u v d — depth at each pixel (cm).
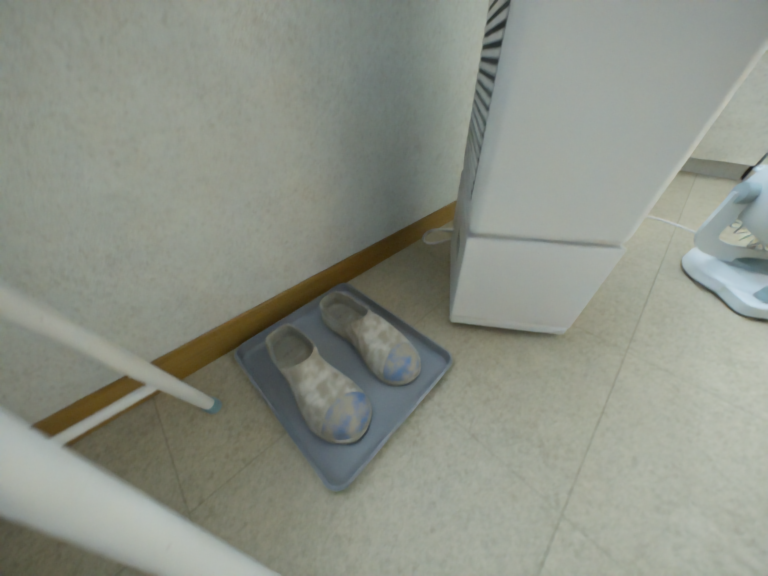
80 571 26.1
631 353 43.4
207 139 30.0
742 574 25.0
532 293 39.2
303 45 32.2
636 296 53.4
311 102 36.0
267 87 31.7
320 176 42.3
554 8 19.9
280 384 40.3
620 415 36.1
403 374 37.9
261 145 34.2
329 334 47.3
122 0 21.8
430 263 63.4
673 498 29.4
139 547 8.9
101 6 21.3
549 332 44.3
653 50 20.5
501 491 30.2
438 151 60.3
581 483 30.6
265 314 46.9
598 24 20.1
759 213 45.0
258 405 38.3
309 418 34.2
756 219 45.7
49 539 27.9
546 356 43.4
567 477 31.0
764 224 44.8
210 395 39.6
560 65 22.0
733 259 53.0
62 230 25.6
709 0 18.4
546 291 38.5
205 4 25.1
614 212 29.3
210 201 33.2
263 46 29.6
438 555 26.4
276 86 32.3
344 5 33.3
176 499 30.3
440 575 25.4
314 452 33.1
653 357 42.8
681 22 19.3
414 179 59.0
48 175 23.4
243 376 41.8
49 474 7.1
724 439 33.7
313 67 34.1
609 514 28.5
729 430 34.4
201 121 28.9
